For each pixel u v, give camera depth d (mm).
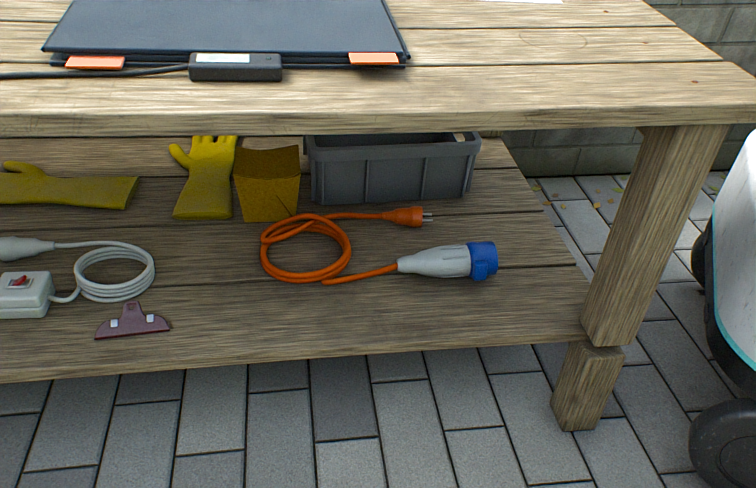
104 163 1181
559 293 965
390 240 1046
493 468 938
